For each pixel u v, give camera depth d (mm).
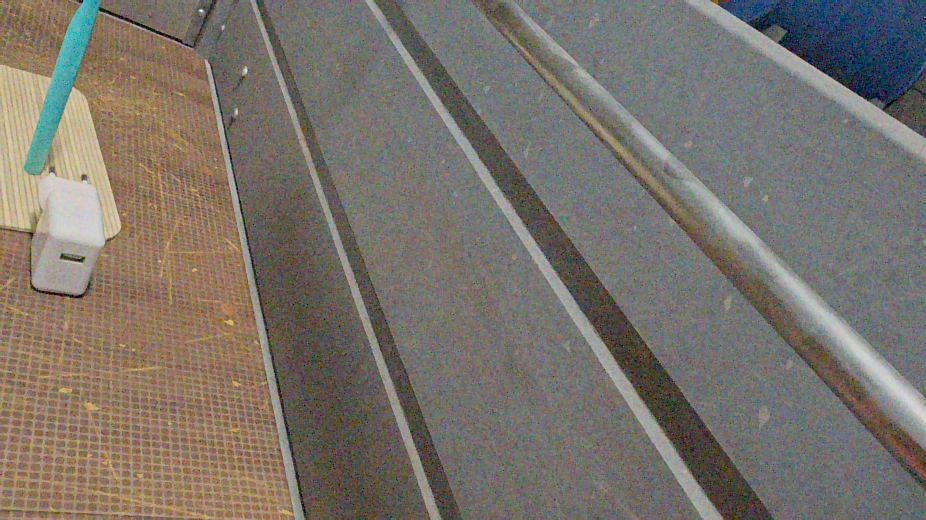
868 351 152
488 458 297
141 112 662
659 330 244
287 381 467
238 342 493
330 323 438
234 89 723
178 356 454
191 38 831
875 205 197
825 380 156
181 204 583
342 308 430
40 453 356
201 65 812
